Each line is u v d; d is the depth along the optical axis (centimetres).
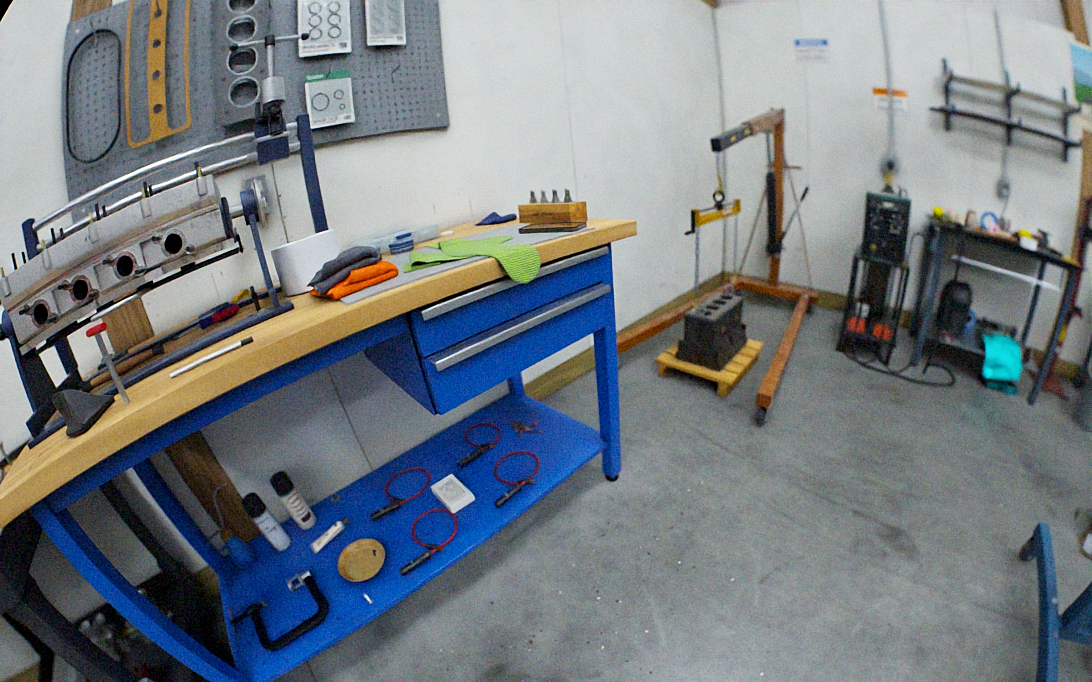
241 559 76.0
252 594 70.0
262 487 95.6
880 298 206.4
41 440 19.9
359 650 77.2
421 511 103.2
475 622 88.9
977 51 102.3
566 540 114.4
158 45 37.3
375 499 107.3
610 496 129.9
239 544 77.2
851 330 193.6
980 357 171.2
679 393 182.8
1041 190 109.3
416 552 89.7
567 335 94.7
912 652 56.4
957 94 128.6
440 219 124.4
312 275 66.3
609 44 154.4
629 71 169.9
